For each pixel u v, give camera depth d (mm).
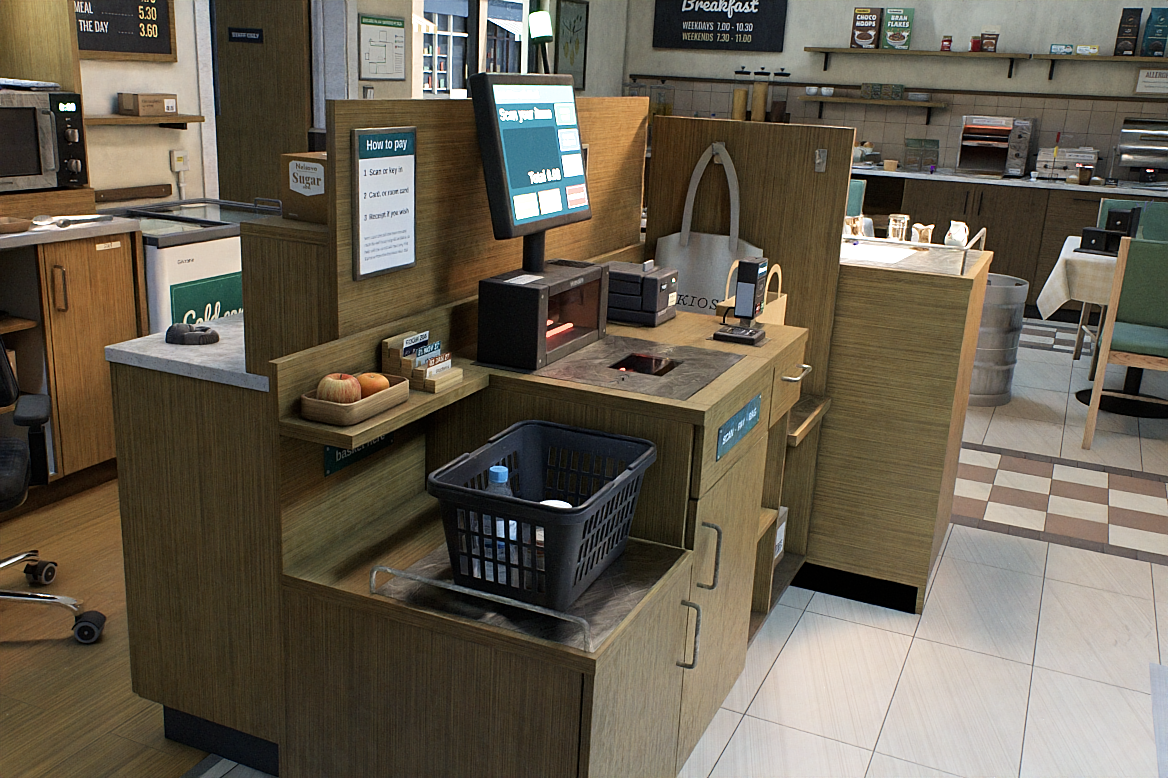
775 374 2533
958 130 8022
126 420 2310
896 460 3190
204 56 4796
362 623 1908
